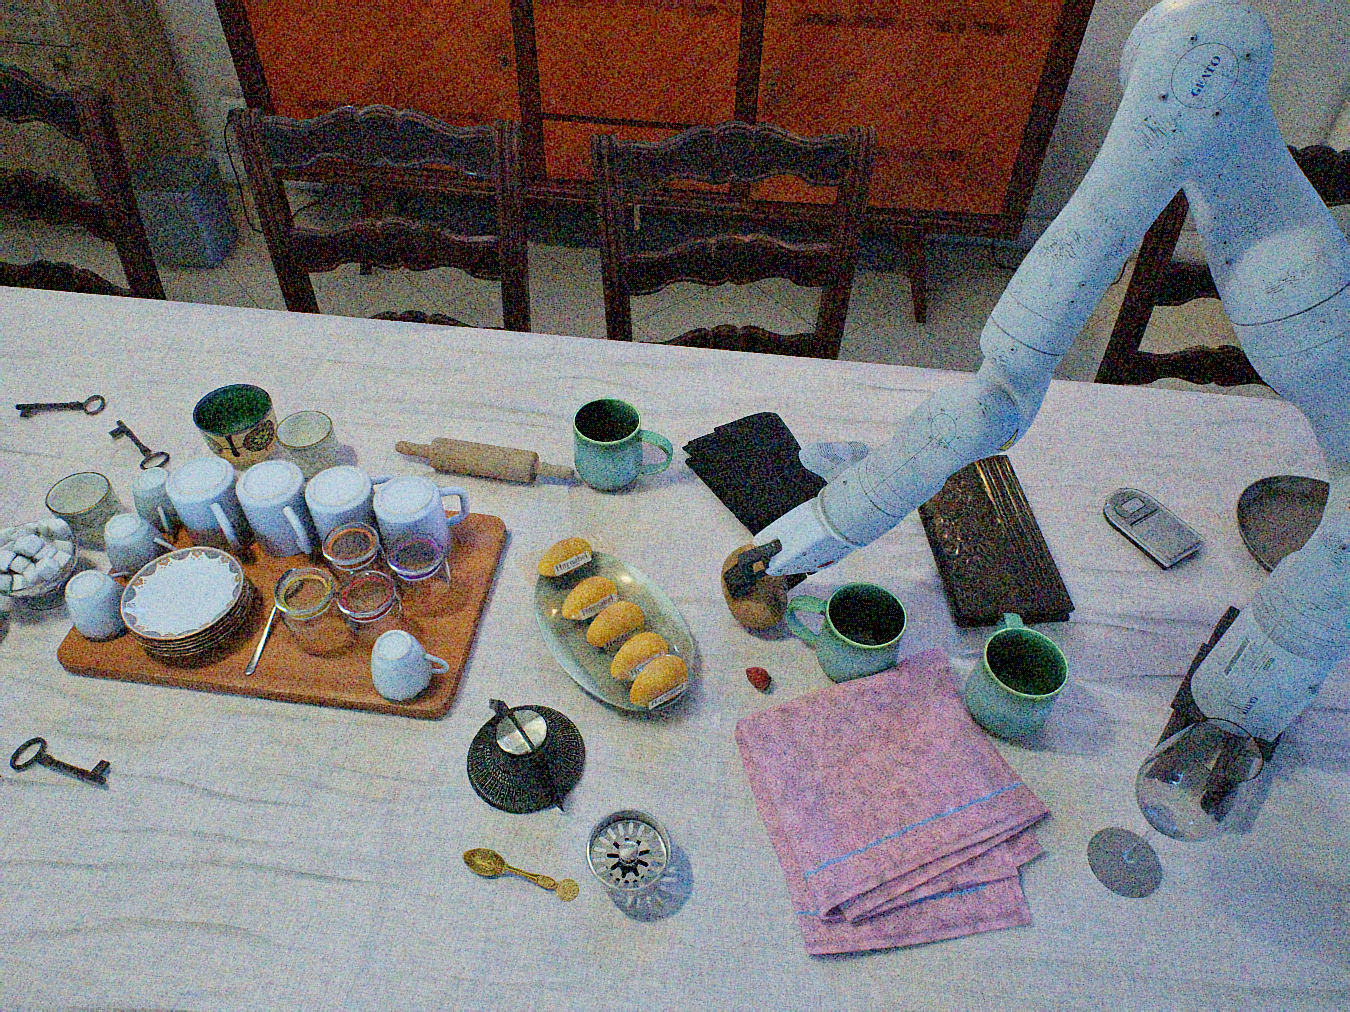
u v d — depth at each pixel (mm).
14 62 2500
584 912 897
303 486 1108
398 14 2274
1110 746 1030
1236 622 964
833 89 2281
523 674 1068
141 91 2741
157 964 846
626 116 2400
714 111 2368
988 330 815
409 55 2343
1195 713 1018
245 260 2881
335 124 1537
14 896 888
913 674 1029
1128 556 1208
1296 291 719
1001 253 3026
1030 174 2388
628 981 854
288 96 2453
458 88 2392
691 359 1403
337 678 1033
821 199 2492
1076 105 2716
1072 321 777
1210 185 746
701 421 1344
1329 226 718
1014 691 962
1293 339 737
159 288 1790
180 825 941
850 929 878
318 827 944
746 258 1664
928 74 2241
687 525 1221
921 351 2687
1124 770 1011
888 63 2228
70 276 1834
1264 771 1015
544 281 2855
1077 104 2713
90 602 1021
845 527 960
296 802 961
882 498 923
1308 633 877
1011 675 1068
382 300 2769
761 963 870
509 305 1709
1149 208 710
